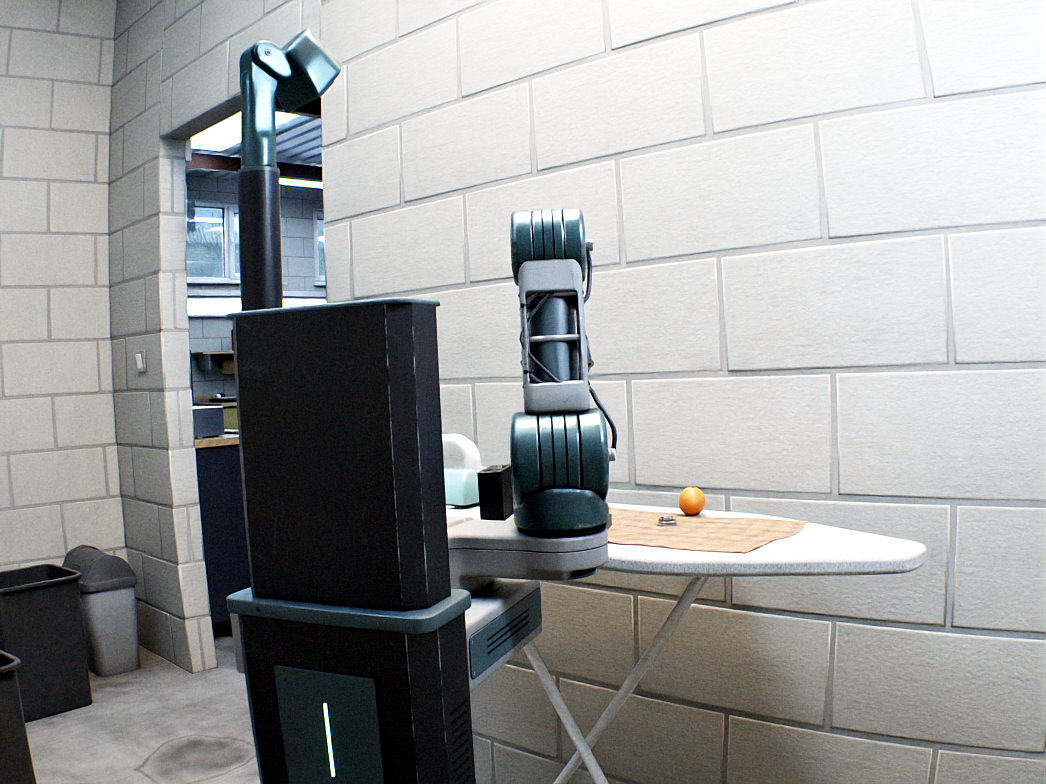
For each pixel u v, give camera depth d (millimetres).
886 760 1458
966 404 1357
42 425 3400
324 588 886
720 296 1677
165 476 3328
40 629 2755
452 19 2126
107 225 3620
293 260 10071
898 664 1448
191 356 9115
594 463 1011
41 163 3379
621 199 1819
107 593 3250
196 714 2890
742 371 1653
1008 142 1270
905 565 1149
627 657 1867
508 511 1660
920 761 1410
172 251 3312
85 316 3551
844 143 1478
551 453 1013
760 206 1604
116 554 3630
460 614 898
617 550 1334
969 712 1349
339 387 868
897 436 1446
